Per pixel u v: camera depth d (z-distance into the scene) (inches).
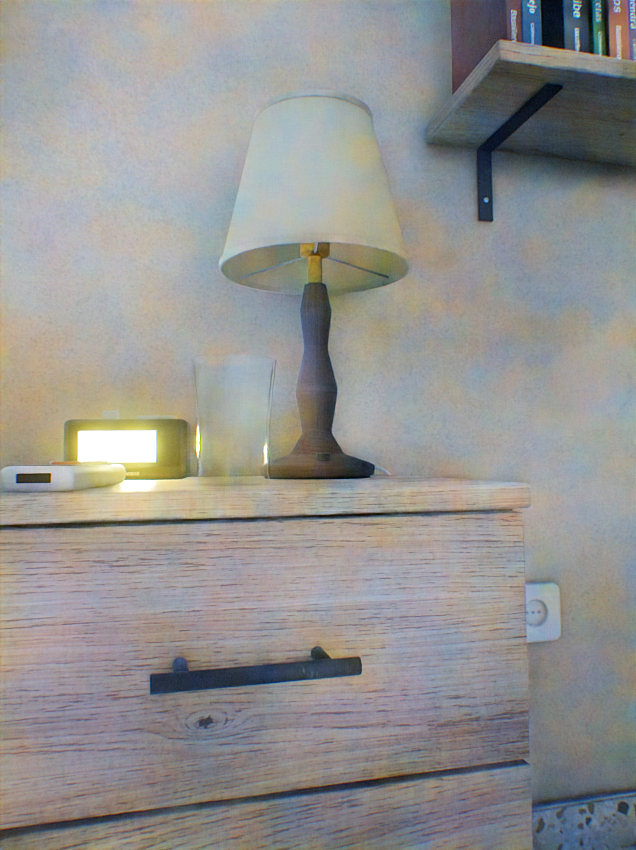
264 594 18.78
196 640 18.26
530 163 39.47
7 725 17.00
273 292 33.27
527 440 38.45
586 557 38.99
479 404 37.82
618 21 32.47
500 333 38.39
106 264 33.21
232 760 18.33
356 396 36.05
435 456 36.99
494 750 20.24
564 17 31.97
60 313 32.55
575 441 39.22
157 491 18.32
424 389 37.04
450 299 37.73
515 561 20.75
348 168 26.80
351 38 37.09
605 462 39.64
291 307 35.42
